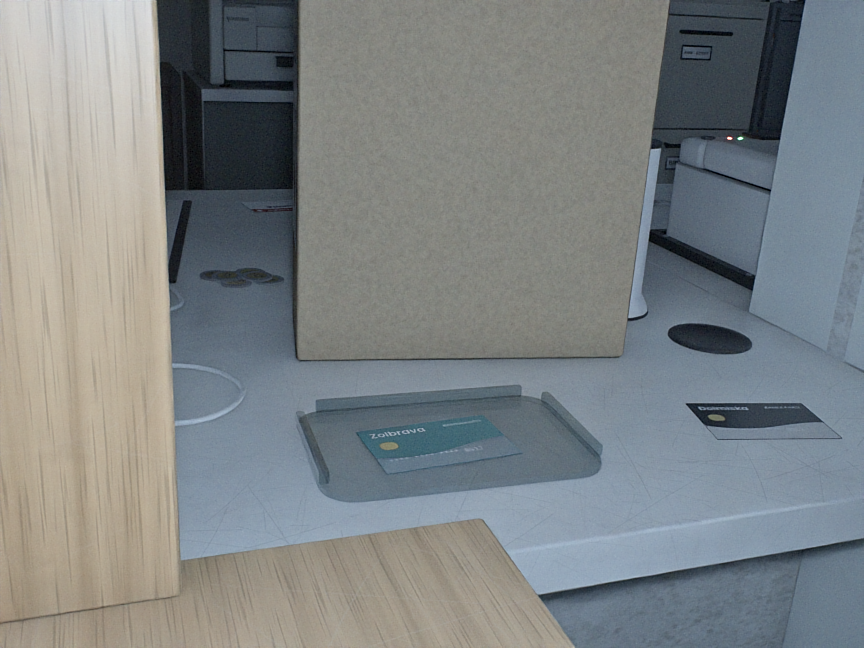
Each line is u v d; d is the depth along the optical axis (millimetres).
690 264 990
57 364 275
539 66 629
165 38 2697
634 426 604
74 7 245
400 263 660
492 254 669
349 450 551
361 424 585
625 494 520
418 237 656
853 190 718
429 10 604
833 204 739
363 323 671
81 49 249
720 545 508
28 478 284
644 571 496
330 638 301
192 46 2647
